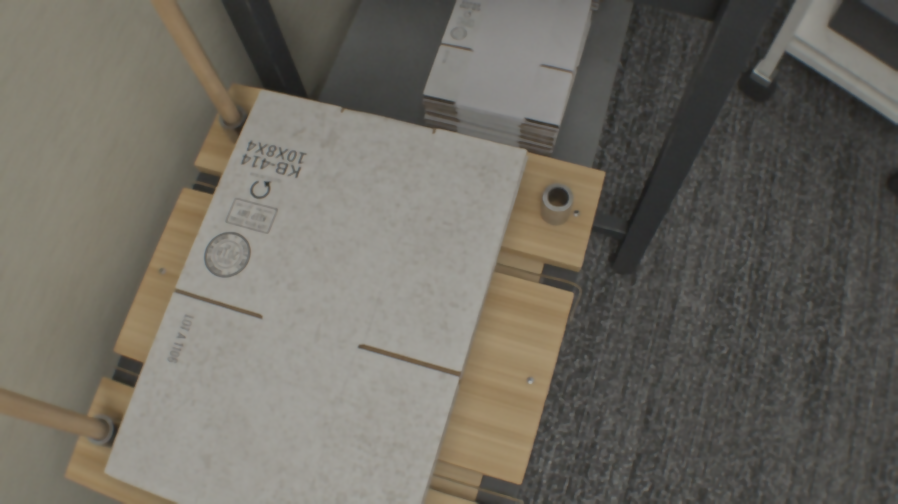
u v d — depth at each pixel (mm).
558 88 1144
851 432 1221
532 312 794
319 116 840
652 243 1361
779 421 1237
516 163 806
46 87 659
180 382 744
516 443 748
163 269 832
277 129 837
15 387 722
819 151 1405
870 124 1420
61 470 839
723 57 708
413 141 822
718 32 677
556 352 778
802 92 1452
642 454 1234
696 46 1501
